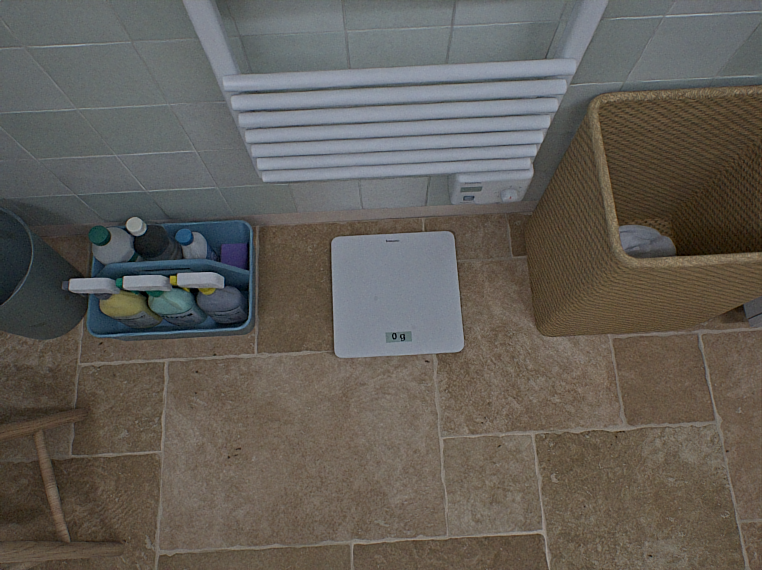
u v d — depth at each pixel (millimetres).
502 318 1428
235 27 831
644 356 1398
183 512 1307
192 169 1197
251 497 1315
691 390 1374
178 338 1421
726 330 1416
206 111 1012
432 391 1379
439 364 1397
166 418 1367
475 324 1424
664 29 876
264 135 923
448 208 1466
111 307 1272
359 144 966
